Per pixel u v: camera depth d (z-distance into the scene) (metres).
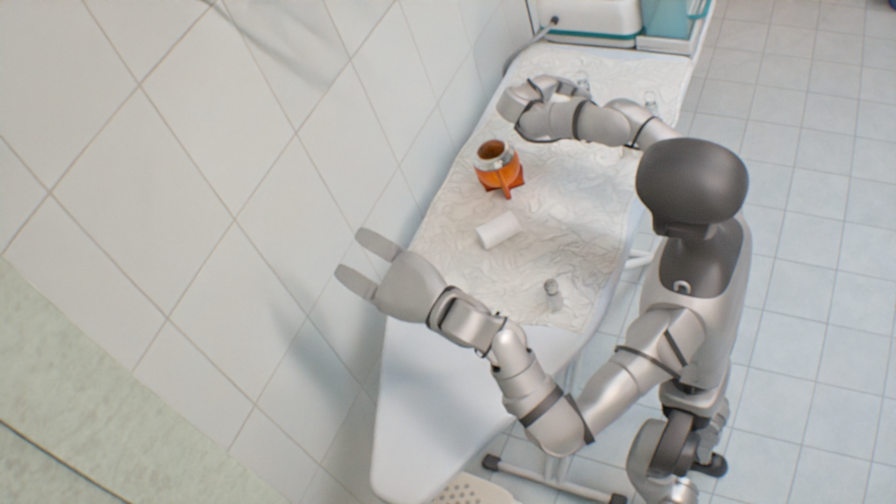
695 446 1.270
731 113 2.660
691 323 0.965
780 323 2.100
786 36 2.836
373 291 0.960
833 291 2.108
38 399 0.381
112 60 0.935
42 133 0.862
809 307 2.102
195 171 1.111
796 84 2.661
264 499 0.584
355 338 1.598
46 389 0.386
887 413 1.832
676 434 1.276
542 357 1.240
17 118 0.825
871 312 2.027
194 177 1.111
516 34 2.029
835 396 1.912
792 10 2.924
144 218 1.039
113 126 0.959
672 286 0.990
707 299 0.967
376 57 1.473
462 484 1.846
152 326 1.087
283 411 1.416
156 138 1.031
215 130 1.131
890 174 2.296
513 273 1.363
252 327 1.295
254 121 1.205
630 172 1.434
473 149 1.591
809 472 1.808
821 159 2.418
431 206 1.521
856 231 2.208
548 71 1.685
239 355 1.276
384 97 1.525
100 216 0.968
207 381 1.214
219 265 1.195
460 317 0.881
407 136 1.633
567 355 1.232
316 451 1.541
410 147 1.652
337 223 1.465
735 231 1.007
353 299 1.564
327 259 1.457
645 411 2.060
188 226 1.119
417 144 1.676
